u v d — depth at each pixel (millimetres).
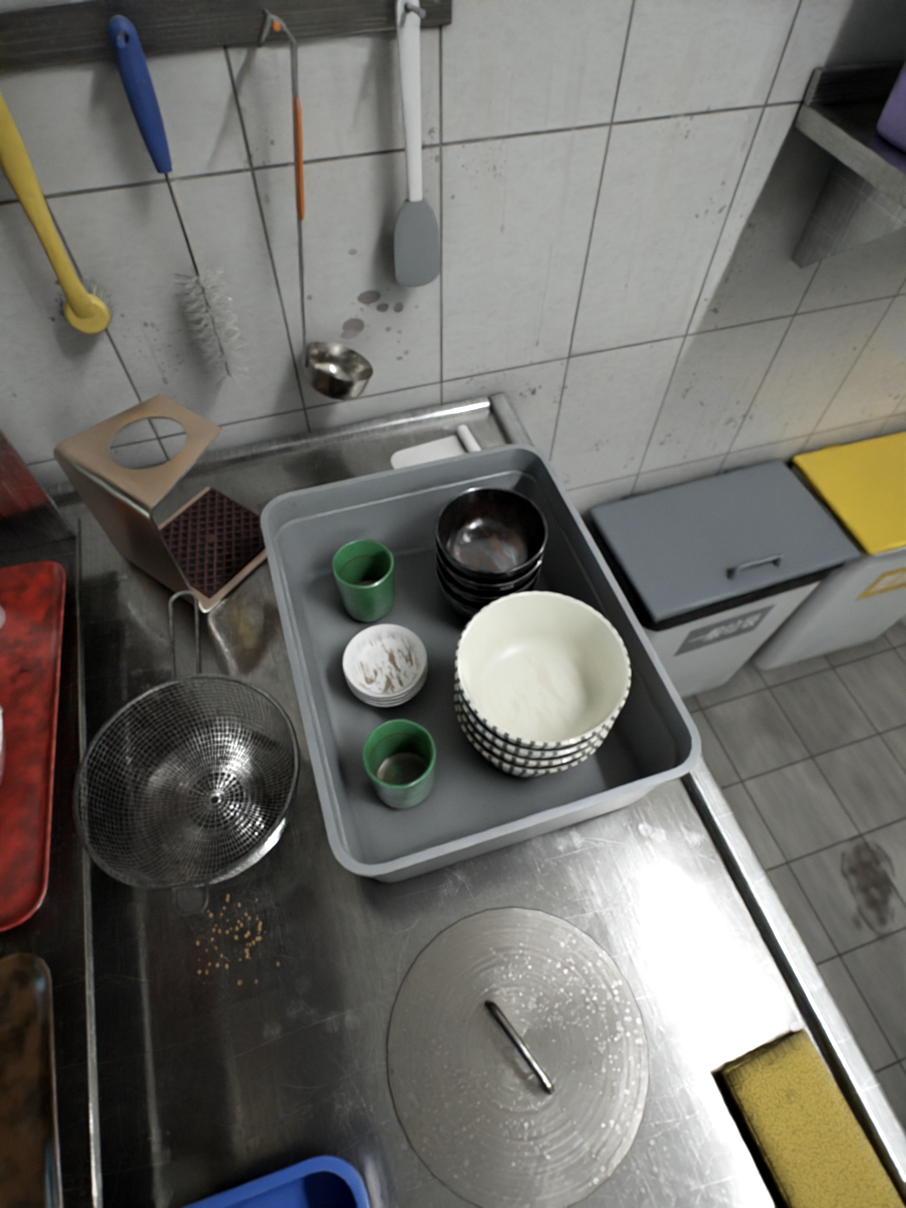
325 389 774
